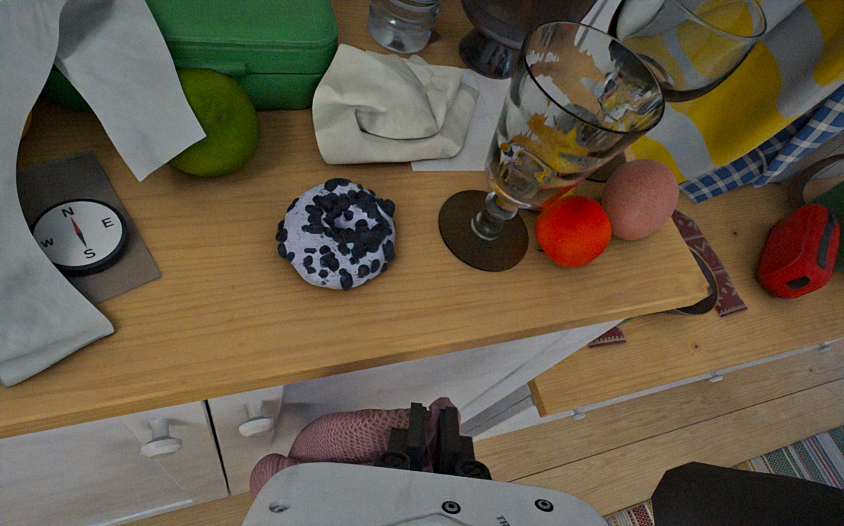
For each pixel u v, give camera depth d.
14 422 0.268
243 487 0.932
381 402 0.612
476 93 0.485
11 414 0.268
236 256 0.345
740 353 0.986
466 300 0.377
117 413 0.299
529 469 1.248
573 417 1.057
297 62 0.372
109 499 0.698
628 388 0.879
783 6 0.532
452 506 0.138
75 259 0.303
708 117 0.711
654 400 1.440
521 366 0.644
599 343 0.897
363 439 0.310
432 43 0.513
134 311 0.310
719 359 0.964
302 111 0.423
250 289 0.337
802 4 0.581
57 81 0.335
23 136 0.346
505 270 0.400
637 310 0.429
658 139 0.752
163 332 0.309
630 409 1.405
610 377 0.880
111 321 0.304
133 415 0.383
